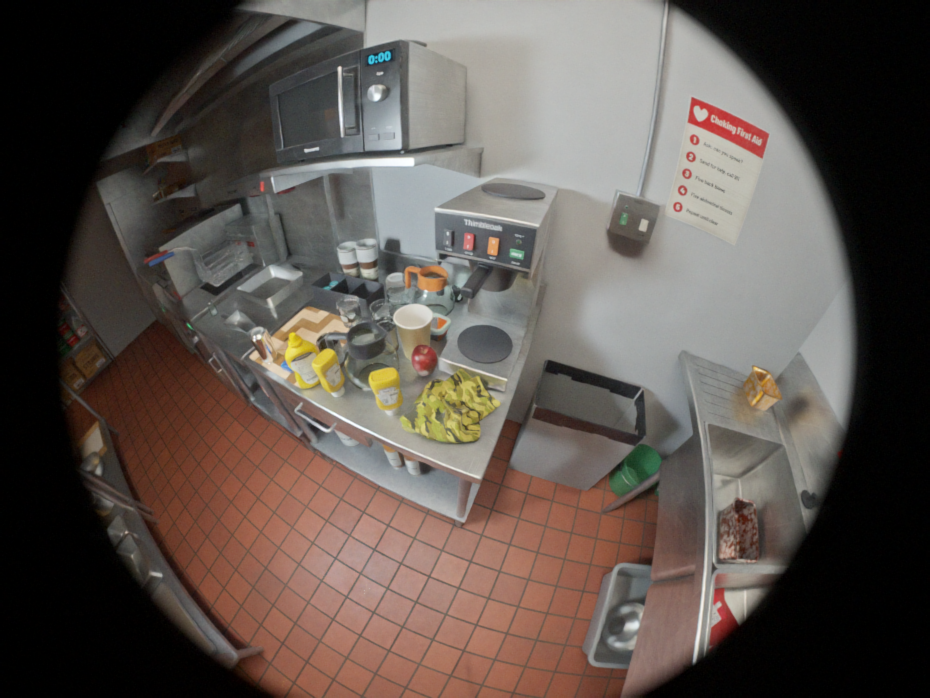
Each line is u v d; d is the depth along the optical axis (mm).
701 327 869
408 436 683
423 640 791
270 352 817
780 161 369
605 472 1180
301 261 1459
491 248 521
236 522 1086
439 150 649
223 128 1064
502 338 867
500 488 1408
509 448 1593
